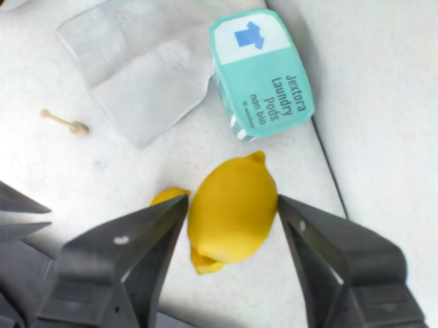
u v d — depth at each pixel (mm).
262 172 133
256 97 322
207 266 127
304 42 381
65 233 370
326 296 98
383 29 235
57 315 58
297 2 356
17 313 310
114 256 69
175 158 400
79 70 385
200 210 125
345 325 70
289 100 328
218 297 397
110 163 385
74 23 382
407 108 244
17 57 371
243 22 325
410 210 287
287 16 398
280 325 408
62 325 57
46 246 364
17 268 322
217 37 319
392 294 66
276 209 135
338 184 436
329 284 102
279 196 140
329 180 434
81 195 376
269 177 135
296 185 425
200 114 409
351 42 286
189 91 403
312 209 113
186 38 388
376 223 364
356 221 418
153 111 394
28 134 369
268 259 412
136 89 384
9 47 369
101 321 59
